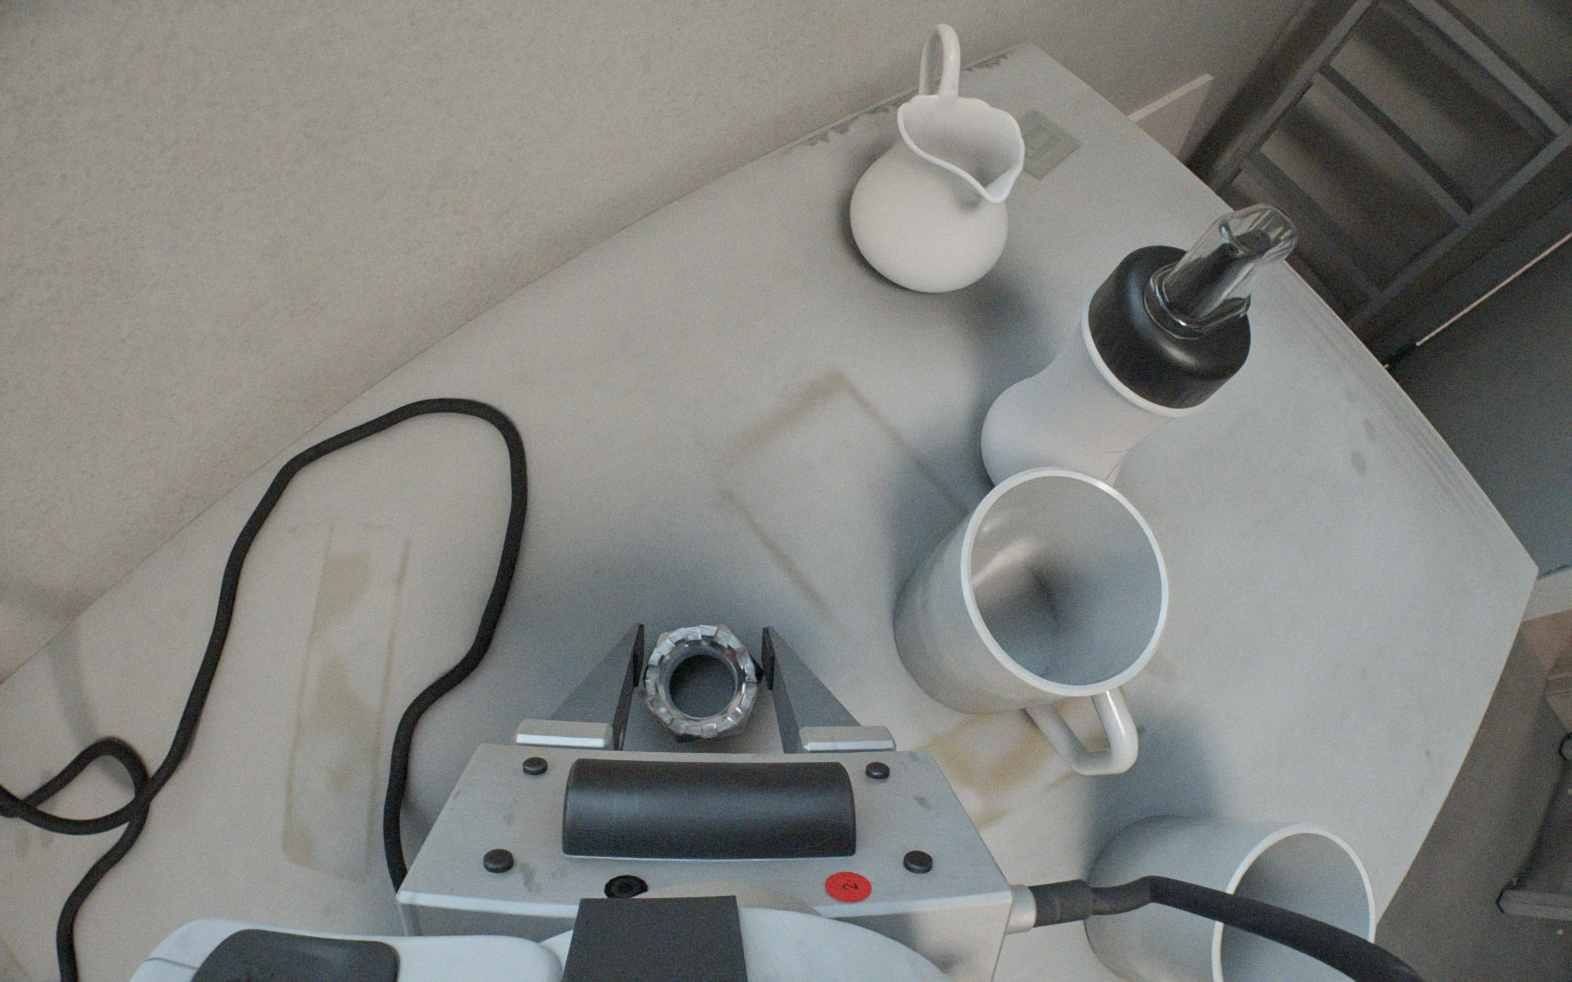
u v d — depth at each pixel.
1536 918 1.048
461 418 0.335
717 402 0.350
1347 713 0.321
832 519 0.334
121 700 0.267
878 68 0.445
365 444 0.326
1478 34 0.696
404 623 0.298
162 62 0.165
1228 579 0.343
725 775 0.143
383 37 0.218
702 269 0.378
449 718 0.286
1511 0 0.696
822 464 0.344
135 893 0.237
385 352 0.354
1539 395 0.622
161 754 0.262
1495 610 0.354
